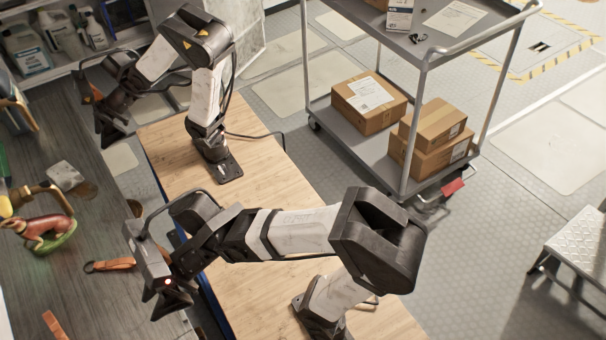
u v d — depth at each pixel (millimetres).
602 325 1797
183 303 831
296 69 2961
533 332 1792
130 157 2519
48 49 3039
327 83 2853
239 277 1027
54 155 1332
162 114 2739
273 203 1157
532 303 1869
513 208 2177
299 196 1168
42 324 995
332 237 597
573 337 1772
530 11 1579
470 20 1716
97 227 1157
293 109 2710
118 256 1098
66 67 2848
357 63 2974
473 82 2793
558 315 1831
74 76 1144
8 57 3001
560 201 2190
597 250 1758
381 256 590
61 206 731
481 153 2414
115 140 1228
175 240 2150
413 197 2248
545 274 1892
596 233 1807
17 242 1139
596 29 3089
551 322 1814
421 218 2166
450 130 2016
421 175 2079
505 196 2225
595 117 2544
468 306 1874
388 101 2305
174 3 2536
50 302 1028
